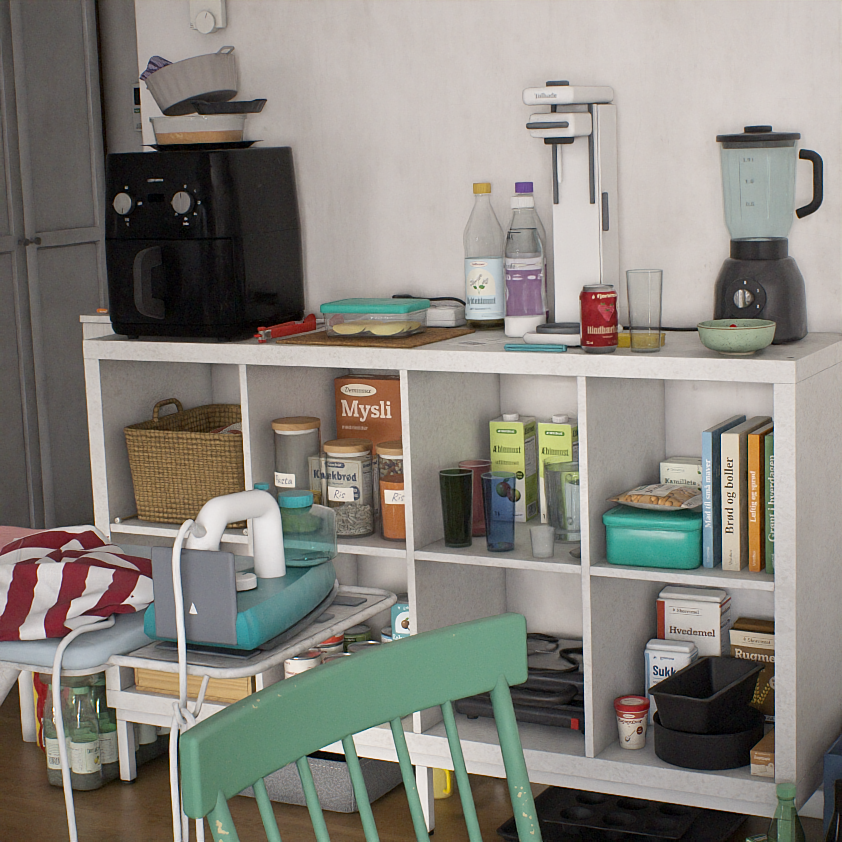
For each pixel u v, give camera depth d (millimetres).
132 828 3564
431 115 3652
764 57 3314
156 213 3522
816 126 3290
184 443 3612
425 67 3641
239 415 3931
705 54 3366
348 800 3593
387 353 3333
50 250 5492
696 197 3418
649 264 3483
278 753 1511
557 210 3342
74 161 5573
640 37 3420
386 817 3575
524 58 3537
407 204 3709
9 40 5269
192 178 3474
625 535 3191
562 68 3504
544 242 3579
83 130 5604
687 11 3369
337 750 3541
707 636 3428
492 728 3448
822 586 3180
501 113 3579
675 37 3388
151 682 3744
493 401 3647
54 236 5487
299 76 3781
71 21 5529
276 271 3615
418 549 3385
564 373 3172
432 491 3431
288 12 3769
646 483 3440
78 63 5568
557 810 3483
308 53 3762
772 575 3099
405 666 1635
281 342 3468
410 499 3362
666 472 3402
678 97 3403
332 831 3514
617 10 3433
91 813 3650
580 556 3251
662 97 3418
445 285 3698
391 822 3549
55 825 3592
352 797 3590
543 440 3537
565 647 3542
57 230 5505
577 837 3430
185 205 3468
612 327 3151
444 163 3655
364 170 3744
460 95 3615
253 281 3544
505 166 3593
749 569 3133
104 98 7035
